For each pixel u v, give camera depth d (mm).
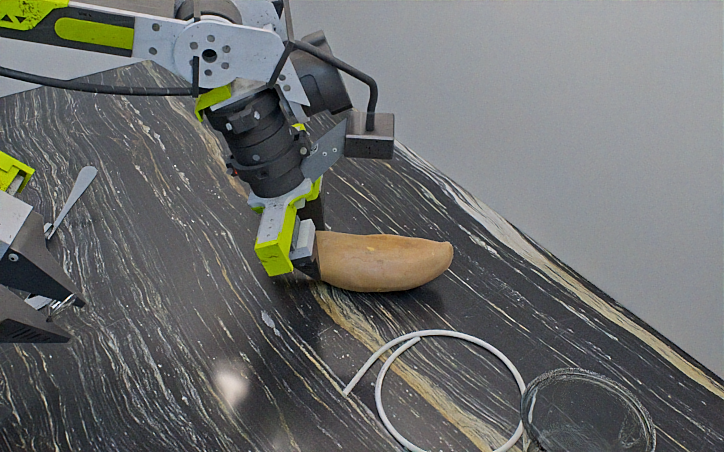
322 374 629
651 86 589
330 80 575
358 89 989
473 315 686
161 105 1021
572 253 731
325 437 577
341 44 989
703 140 564
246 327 674
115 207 827
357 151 604
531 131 726
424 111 872
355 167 891
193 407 601
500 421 589
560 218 730
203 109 606
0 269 456
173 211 820
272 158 610
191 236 784
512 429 582
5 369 635
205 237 782
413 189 853
